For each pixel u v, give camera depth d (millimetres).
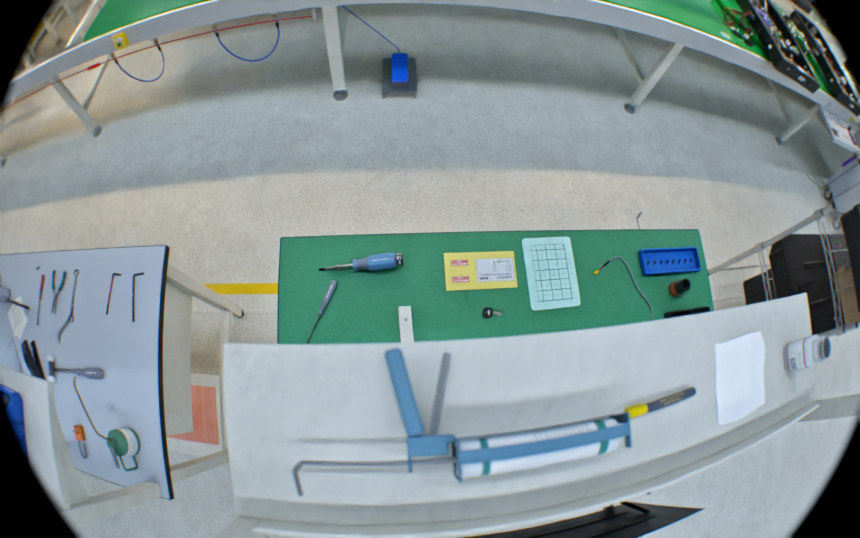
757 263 2020
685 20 1480
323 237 994
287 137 1966
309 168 1923
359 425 505
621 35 2141
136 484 751
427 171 1969
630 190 2055
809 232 2177
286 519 451
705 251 1997
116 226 1736
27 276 868
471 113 2098
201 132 1941
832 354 1888
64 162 1813
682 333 581
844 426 1708
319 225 1842
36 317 836
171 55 2107
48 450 403
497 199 1958
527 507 485
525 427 522
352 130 2006
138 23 1215
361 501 472
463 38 2276
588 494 495
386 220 1877
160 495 751
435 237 1019
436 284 984
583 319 989
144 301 913
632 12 1444
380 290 968
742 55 1555
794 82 1633
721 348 577
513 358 550
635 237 1073
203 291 1273
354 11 2290
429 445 470
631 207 2023
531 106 2154
